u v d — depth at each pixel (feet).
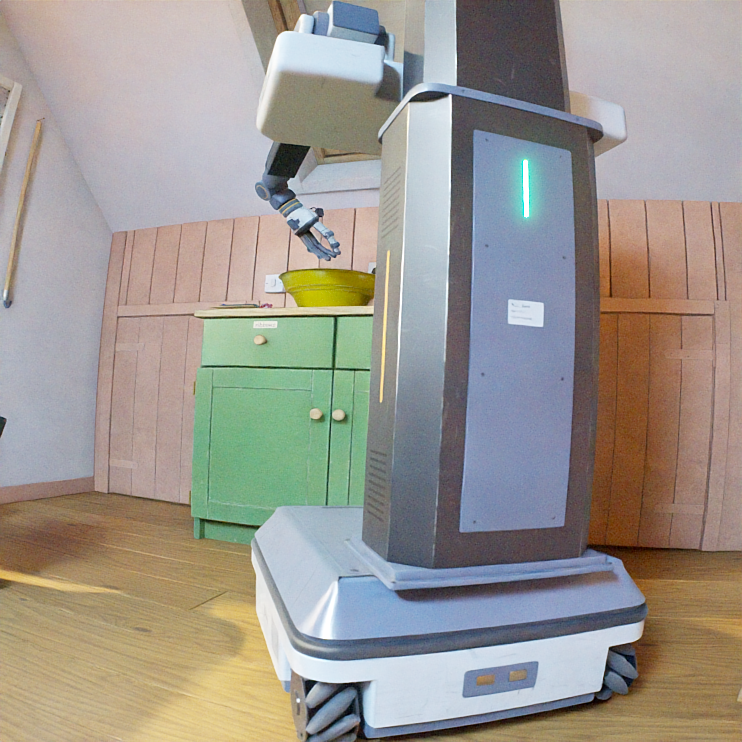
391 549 2.185
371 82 2.596
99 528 5.638
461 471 2.140
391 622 2.073
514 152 2.227
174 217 7.489
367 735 2.023
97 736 1.987
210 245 7.380
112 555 4.718
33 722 2.009
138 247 7.752
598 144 3.079
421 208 2.204
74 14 5.384
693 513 5.458
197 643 3.089
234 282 7.235
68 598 3.558
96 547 4.914
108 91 6.136
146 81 5.959
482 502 2.153
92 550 4.802
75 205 7.174
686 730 2.132
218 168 6.750
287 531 3.086
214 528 5.614
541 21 2.395
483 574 2.149
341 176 6.569
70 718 2.091
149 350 7.529
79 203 7.239
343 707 2.016
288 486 5.246
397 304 2.259
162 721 2.184
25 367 6.627
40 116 6.337
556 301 2.257
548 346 2.242
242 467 5.397
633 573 4.739
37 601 3.417
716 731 2.098
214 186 6.972
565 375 2.260
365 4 5.427
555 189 2.274
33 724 1.994
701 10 4.148
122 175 7.103
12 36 5.676
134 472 7.520
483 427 2.159
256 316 5.416
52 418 7.081
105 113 6.390
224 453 5.462
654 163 5.444
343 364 5.120
